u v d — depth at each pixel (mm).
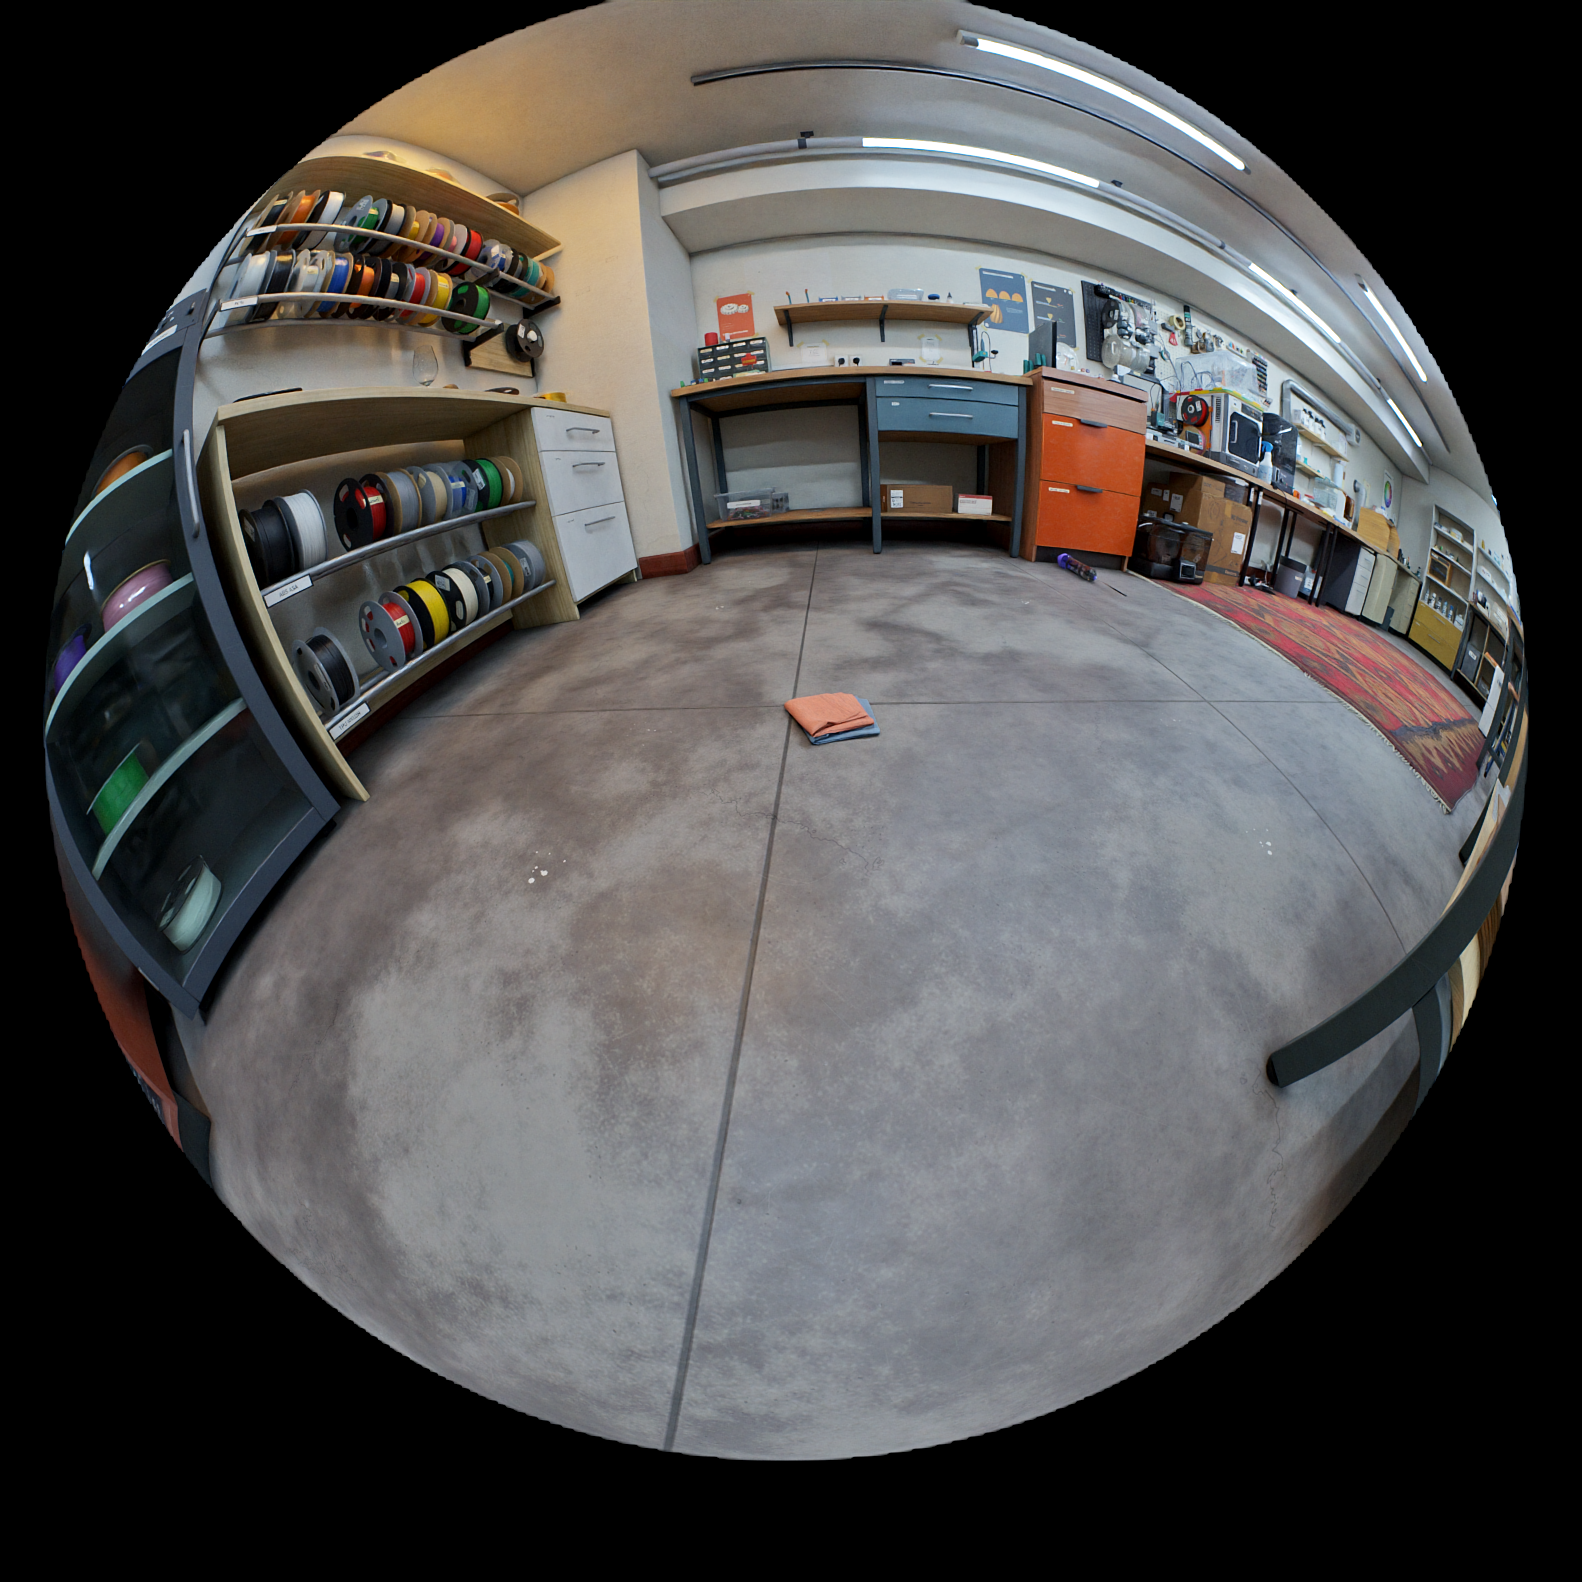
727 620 1122
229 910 200
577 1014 280
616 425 1405
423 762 650
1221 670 681
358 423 457
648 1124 203
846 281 1414
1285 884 239
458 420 772
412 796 556
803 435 2003
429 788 575
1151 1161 106
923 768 533
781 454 2081
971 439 1582
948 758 544
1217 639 844
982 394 1299
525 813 514
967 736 581
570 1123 195
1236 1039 148
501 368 1023
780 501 2250
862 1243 122
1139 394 1037
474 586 882
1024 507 1613
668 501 1608
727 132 525
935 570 1481
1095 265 987
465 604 849
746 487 2215
